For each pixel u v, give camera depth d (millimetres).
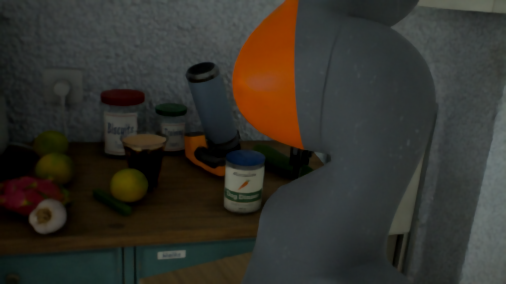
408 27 1509
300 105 556
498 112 1426
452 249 1642
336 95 543
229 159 1018
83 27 1247
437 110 1598
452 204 1640
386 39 561
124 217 987
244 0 1341
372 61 543
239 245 1034
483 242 1579
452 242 1642
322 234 602
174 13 1300
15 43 1215
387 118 550
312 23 575
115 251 960
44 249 894
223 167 1179
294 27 580
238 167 1010
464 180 1576
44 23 1218
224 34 1356
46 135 1172
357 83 540
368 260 632
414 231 1738
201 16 1322
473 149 1532
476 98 1517
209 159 1198
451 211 1645
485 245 1586
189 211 1036
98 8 1243
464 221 1579
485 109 1477
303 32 569
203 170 1236
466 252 1573
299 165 1185
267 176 1241
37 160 1192
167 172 1203
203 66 1229
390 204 608
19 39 1214
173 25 1309
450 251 1653
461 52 1585
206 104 1236
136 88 1333
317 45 554
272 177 1238
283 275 628
